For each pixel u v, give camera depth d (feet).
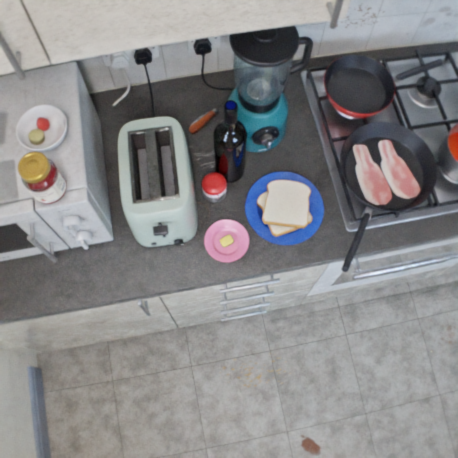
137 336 6.796
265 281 4.385
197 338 6.793
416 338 6.795
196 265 4.041
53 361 6.671
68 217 3.421
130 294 3.960
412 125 4.465
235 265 4.043
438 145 4.399
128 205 3.538
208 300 5.210
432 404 6.497
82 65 4.219
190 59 4.445
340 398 6.533
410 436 6.362
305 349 6.749
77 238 3.722
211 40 4.097
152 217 3.543
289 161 4.353
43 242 3.799
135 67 4.396
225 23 2.658
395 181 4.095
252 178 4.298
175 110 4.520
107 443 6.327
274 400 6.526
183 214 3.591
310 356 6.717
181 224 3.707
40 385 6.461
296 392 6.560
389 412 6.468
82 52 2.643
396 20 4.419
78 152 3.384
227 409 6.486
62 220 3.448
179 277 4.008
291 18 2.713
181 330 6.827
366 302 6.964
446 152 4.018
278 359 6.704
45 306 3.922
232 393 6.554
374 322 6.871
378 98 4.376
